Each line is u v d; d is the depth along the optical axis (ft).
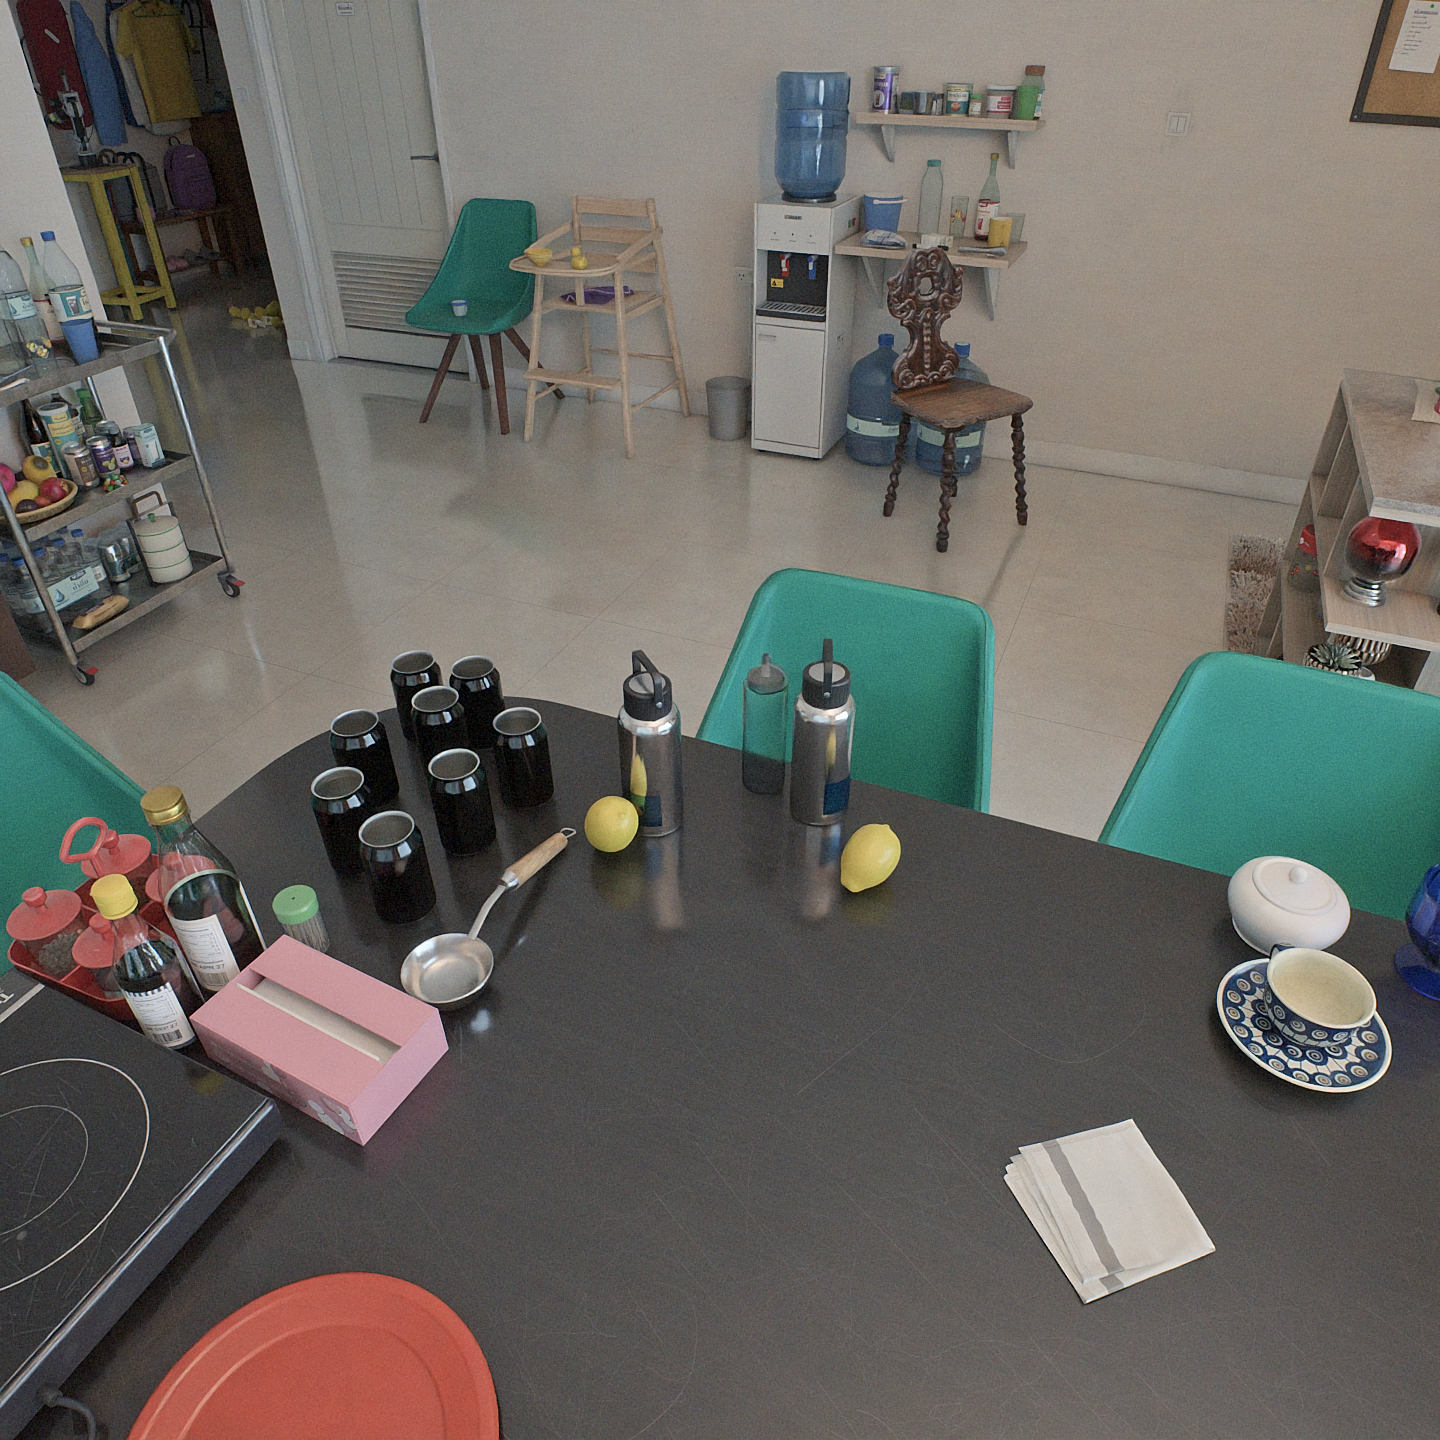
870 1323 2.547
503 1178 2.869
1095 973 3.466
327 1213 2.780
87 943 3.241
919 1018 3.319
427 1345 2.462
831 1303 2.588
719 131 12.995
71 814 4.903
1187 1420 2.354
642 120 13.299
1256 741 4.529
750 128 12.826
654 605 10.559
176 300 21.550
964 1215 2.777
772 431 13.725
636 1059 3.194
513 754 3.973
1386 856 4.463
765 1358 2.481
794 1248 2.706
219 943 3.205
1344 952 3.530
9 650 8.520
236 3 14.624
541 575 11.108
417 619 10.344
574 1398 2.407
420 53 14.249
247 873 3.868
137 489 9.334
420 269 16.283
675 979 3.454
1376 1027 3.205
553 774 4.356
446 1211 2.788
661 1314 2.567
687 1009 3.352
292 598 10.718
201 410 15.658
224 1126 2.771
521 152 14.192
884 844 3.699
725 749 4.497
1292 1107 3.035
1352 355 11.543
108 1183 2.630
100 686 9.369
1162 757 4.647
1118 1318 2.549
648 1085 3.118
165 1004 3.057
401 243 16.078
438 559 11.433
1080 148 11.519
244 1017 3.080
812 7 11.803
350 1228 2.746
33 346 8.394
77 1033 3.017
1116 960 3.512
